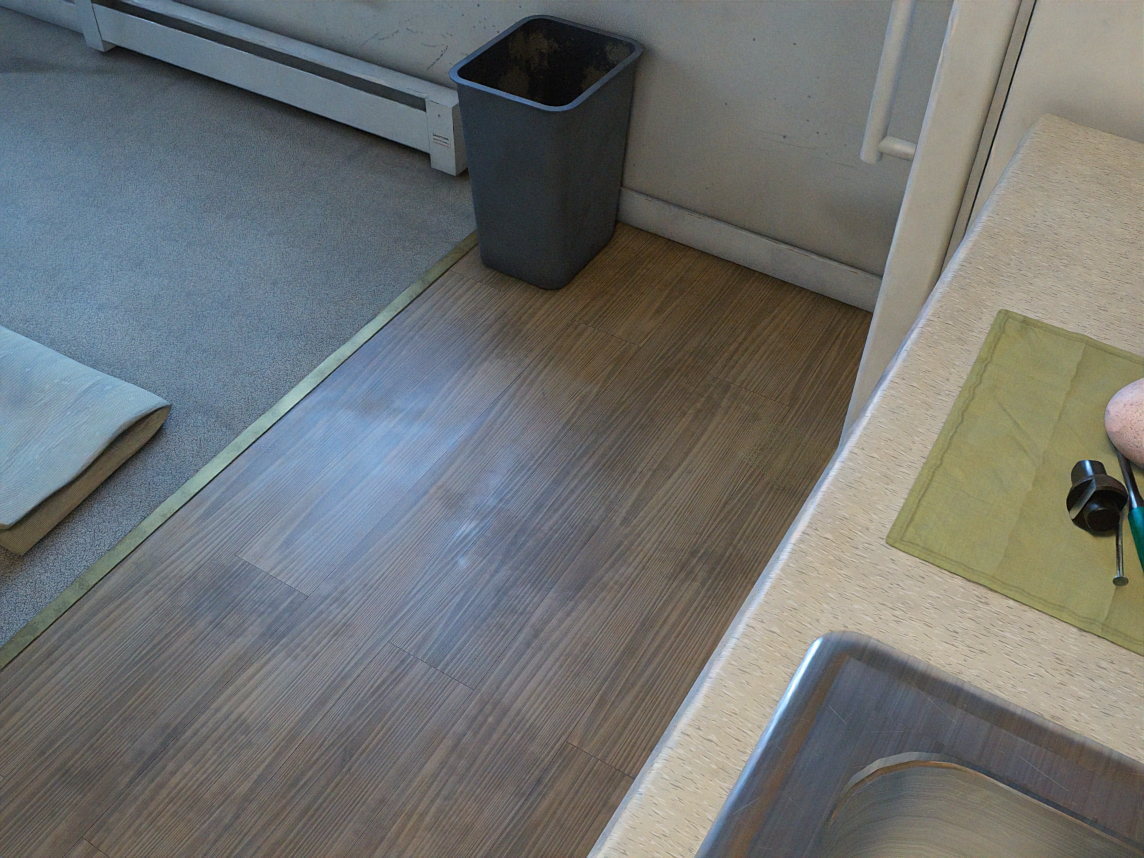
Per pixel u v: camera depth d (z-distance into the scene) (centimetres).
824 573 57.7
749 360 206.2
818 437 192.5
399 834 141.5
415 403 197.0
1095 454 63.9
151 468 185.3
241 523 177.2
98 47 284.7
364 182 246.0
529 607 166.7
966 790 50.7
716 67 202.1
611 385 200.9
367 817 143.0
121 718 152.4
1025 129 96.3
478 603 167.1
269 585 168.8
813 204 209.4
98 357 204.5
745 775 49.4
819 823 47.9
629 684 157.6
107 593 167.2
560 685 157.4
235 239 230.7
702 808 48.6
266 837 140.8
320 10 245.7
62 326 210.6
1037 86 93.4
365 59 247.8
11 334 202.9
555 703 155.3
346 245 229.5
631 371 203.6
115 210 237.8
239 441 189.5
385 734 151.5
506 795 145.5
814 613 56.0
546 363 204.8
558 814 143.8
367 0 236.6
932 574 57.8
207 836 140.7
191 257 226.2
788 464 187.9
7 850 138.6
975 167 102.4
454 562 172.4
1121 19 86.5
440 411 195.7
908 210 107.6
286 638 162.1
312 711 153.8
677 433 192.7
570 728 152.6
